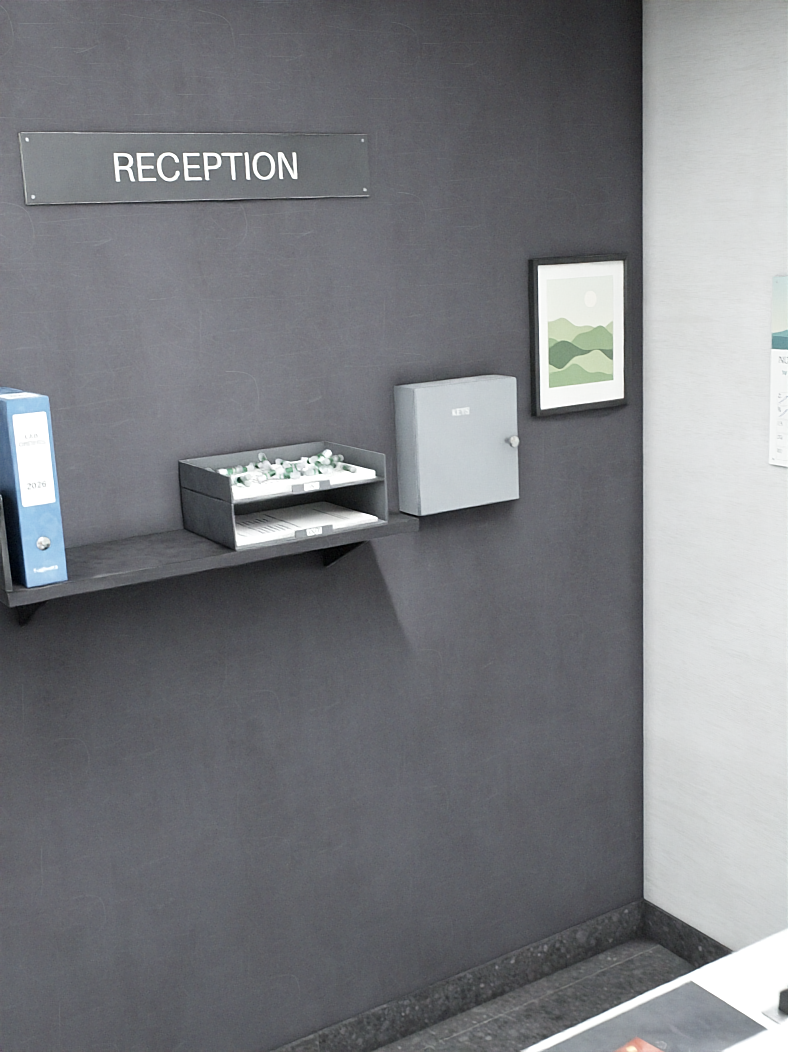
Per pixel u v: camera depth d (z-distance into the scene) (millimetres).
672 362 2939
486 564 2868
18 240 2199
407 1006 2944
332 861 2775
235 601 2542
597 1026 1744
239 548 2253
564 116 2780
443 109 2612
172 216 2340
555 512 2953
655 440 3027
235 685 2573
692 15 2726
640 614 3155
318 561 2630
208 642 2524
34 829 2392
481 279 2733
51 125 2197
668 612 3082
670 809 3188
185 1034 2646
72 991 2490
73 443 2310
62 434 2297
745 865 2991
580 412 2943
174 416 2407
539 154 2761
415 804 2873
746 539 2828
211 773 2577
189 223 2360
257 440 2509
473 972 3037
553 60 2739
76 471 2322
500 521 2870
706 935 3143
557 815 3116
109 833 2477
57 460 2300
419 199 2617
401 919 2906
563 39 2744
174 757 2526
